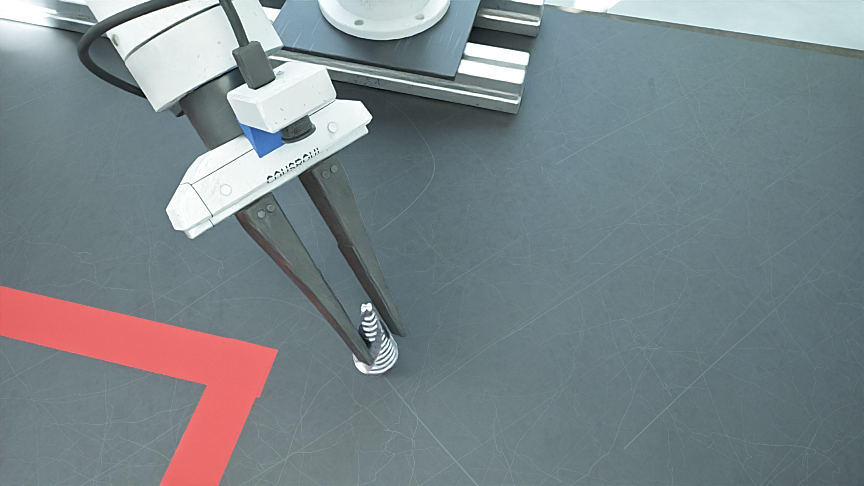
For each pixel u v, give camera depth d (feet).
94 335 1.486
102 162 1.775
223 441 1.351
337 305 1.174
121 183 1.734
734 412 1.389
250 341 1.479
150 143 1.814
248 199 1.104
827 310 1.526
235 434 1.360
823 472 1.320
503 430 1.367
